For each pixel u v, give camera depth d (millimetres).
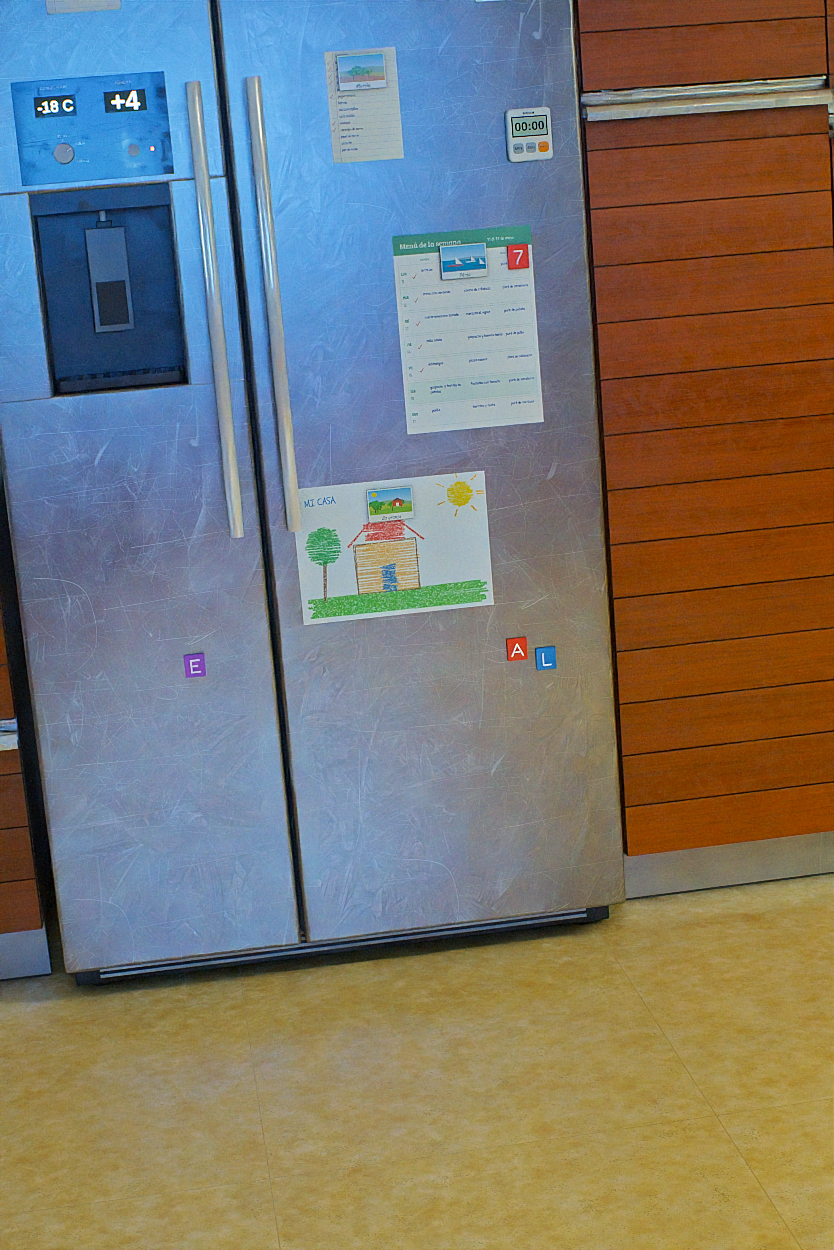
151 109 2857
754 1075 2752
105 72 2838
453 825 3150
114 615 3003
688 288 3171
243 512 2999
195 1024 3070
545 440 3042
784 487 3263
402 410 3001
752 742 3348
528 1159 2570
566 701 3134
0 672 3142
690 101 3093
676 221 3146
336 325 2960
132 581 2996
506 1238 2383
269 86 2875
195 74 2857
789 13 3103
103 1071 2929
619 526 3237
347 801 3117
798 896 3395
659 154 3120
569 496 3066
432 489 3032
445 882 3168
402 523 3037
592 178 3113
